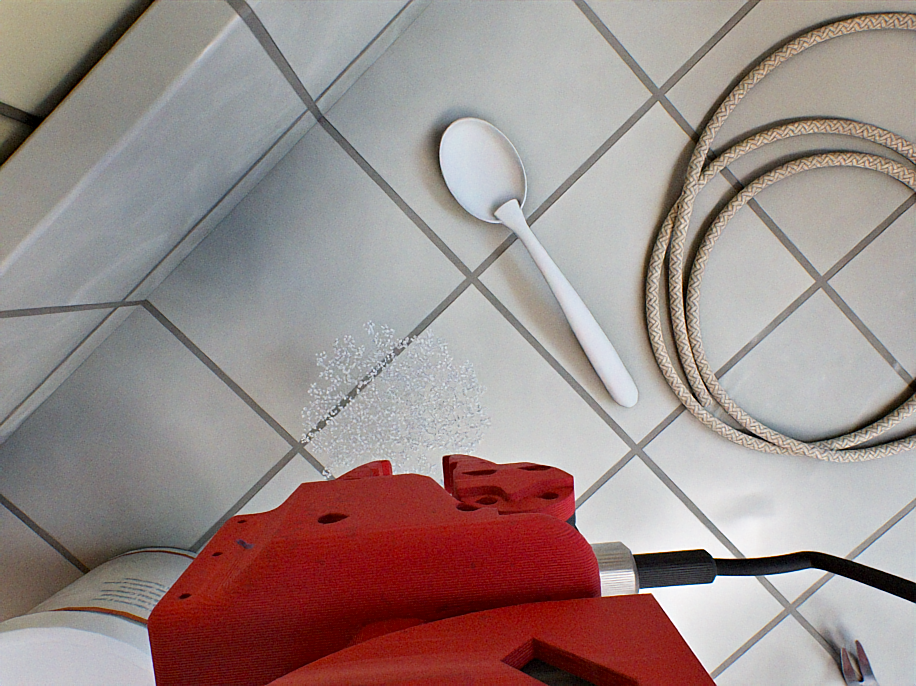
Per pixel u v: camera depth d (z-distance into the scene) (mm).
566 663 68
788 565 106
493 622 73
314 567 81
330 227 252
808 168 250
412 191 251
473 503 93
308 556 81
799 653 285
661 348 257
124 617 208
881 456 267
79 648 194
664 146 252
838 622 284
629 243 257
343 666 67
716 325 263
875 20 242
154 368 259
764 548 278
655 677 62
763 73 244
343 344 259
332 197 251
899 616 284
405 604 82
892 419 265
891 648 286
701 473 272
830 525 277
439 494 94
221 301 256
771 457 272
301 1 163
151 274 236
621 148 251
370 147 248
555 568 82
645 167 253
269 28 161
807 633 284
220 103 172
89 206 162
